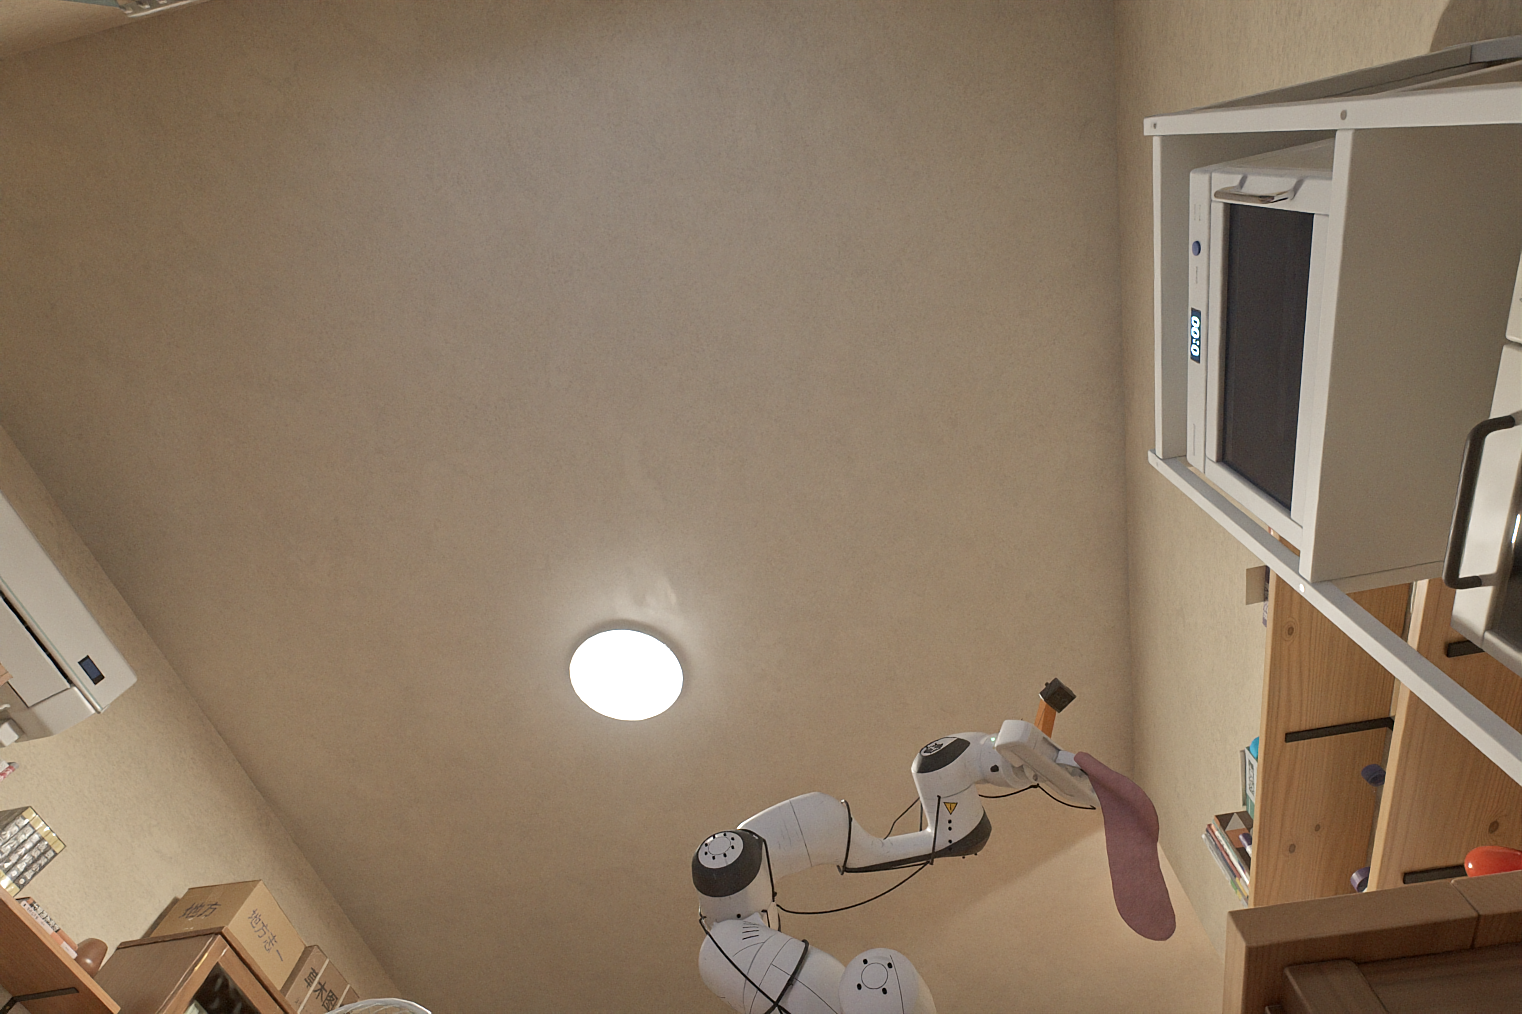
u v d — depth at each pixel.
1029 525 2.565
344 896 3.354
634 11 1.928
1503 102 0.505
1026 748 1.165
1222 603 1.972
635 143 2.059
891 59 1.975
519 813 3.138
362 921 3.425
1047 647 2.782
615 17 1.934
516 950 3.515
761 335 2.285
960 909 3.399
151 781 2.654
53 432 2.414
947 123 2.040
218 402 2.372
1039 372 2.336
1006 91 2.007
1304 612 1.287
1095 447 2.443
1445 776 1.049
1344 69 1.190
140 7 1.596
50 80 1.992
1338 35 1.188
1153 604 2.465
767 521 2.556
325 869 3.279
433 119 2.033
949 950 3.522
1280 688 1.357
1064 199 2.122
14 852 2.056
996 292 2.232
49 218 2.138
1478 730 0.635
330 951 3.282
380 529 2.566
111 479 2.485
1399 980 0.550
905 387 2.356
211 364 2.320
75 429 2.410
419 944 3.495
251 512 2.538
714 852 1.121
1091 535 2.582
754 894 1.120
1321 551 0.821
